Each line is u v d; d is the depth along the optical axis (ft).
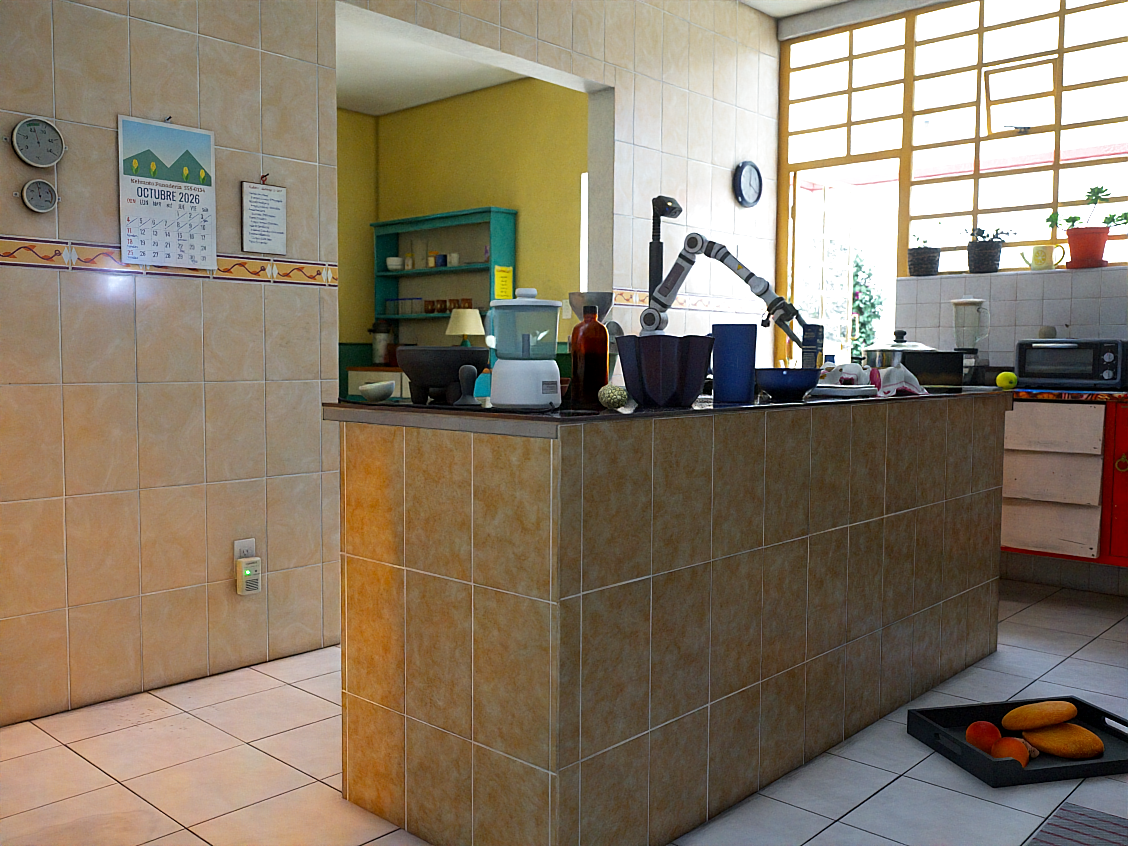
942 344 14.850
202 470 9.656
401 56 19.069
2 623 8.405
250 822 6.748
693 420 6.451
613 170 13.935
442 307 21.740
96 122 8.770
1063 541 12.246
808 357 10.448
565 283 19.945
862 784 7.407
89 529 8.896
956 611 9.911
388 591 6.646
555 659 5.619
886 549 8.662
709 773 6.790
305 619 10.590
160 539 9.380
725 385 7.531
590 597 5.782
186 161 9.362
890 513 8.690
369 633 6.811
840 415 7.926
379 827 6.686
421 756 6.482
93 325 8.836
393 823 6.720
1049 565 13.960
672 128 14.863
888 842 6.524
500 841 5.998
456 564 6.162
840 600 8.079
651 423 6.127
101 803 7.018
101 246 8.854
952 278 14.708
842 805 7.058
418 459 6.373
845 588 8.134
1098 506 12.046
